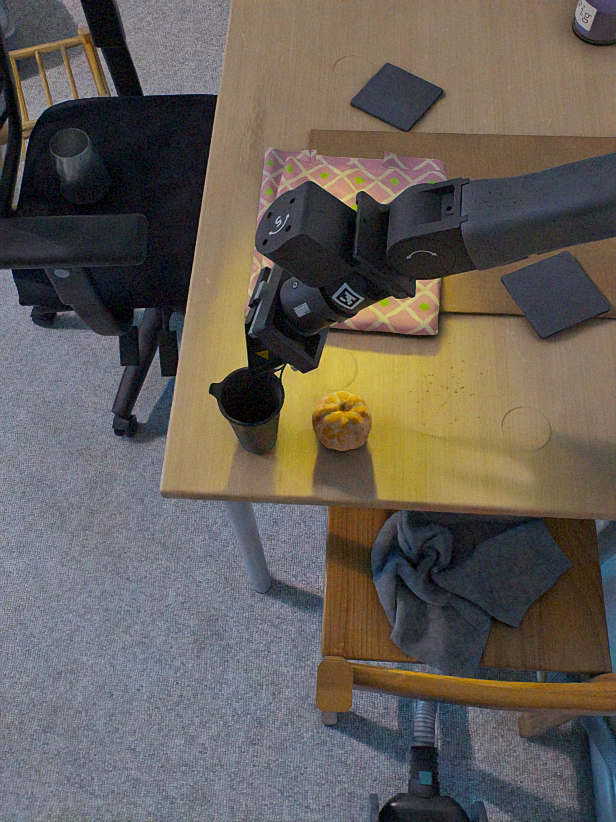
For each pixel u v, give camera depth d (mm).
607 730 1339
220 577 1598
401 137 1113
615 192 554
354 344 972
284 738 1463
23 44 2299
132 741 1466
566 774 1429
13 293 1915
